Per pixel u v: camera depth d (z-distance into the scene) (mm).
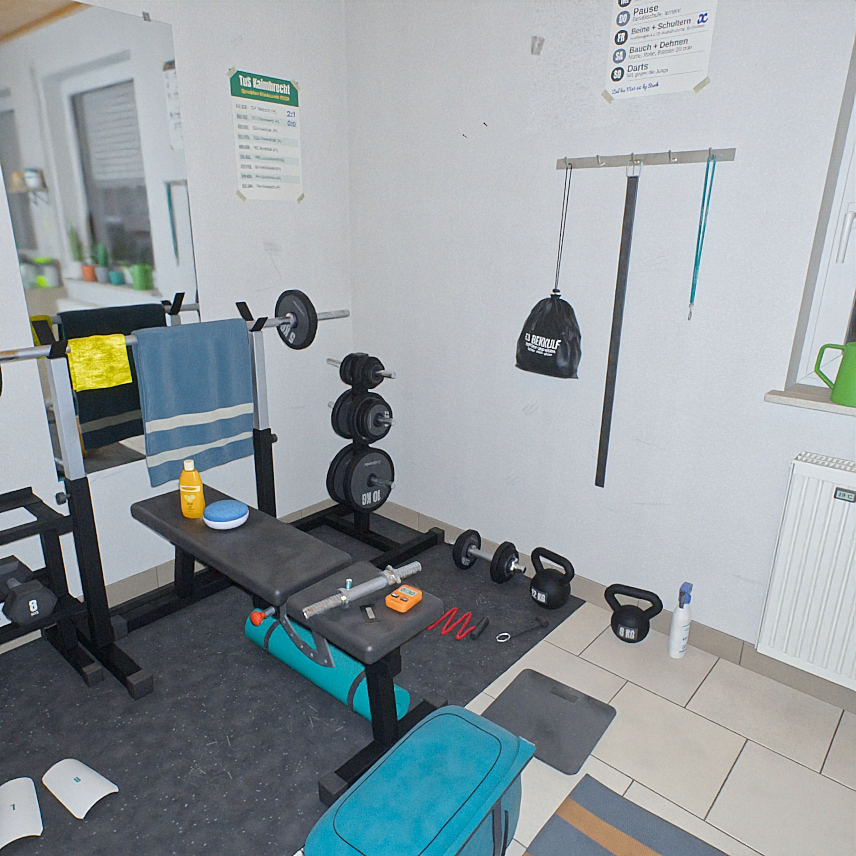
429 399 2722
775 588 1831
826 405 1698
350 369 2612
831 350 1816
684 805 1582
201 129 2222
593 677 2016
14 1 1762
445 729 1453
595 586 2373
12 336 1930
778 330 1794
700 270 1893
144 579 2418
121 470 2269
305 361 2777
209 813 1539
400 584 1681
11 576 1943
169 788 1605
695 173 1843
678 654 2104
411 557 2680
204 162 2254
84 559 1926
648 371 2065
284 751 1717
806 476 1713
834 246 1757
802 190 1685
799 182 1686
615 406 2167
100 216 2035
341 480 2720
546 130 2108
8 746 1729
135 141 2065
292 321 2309
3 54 1768
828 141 1627
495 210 2303
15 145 1830
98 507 2237
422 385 2731
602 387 2183
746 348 1858
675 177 1881
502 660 2078
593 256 2099
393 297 2726
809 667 1820
